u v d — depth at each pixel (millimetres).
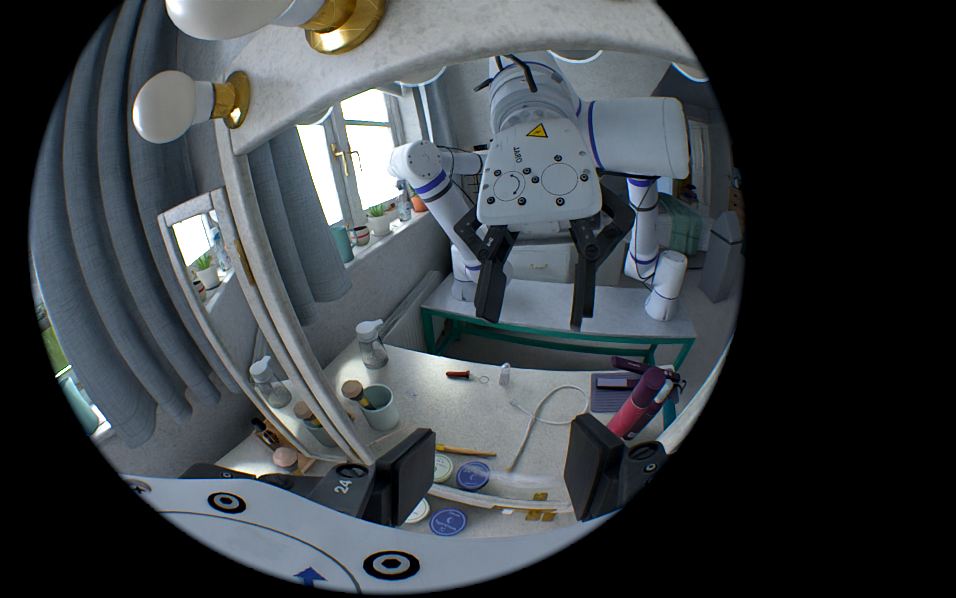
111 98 149
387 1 60
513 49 54
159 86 65
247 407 544
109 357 185
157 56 245
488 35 52
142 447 199
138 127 70
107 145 169
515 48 53
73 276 143
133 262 231
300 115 104
